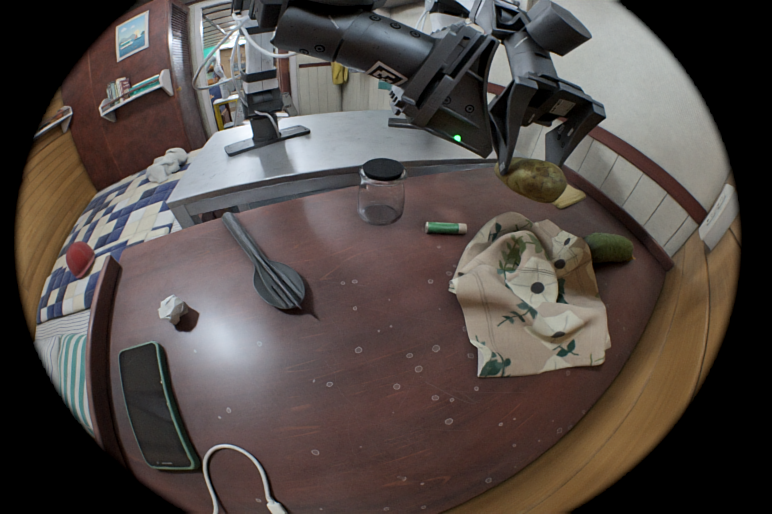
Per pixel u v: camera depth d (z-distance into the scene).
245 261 0.252
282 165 0.397
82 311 0.381
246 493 0.073
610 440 0.059
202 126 1.591
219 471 0.084
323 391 0.161
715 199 0.129
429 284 0.243
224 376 0.157
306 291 0.231
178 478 0.059
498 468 0.102
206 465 0.084
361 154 0.433
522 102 0.165
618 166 0.387
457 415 0.146
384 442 0.130
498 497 0.070
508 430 0.130
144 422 0.088
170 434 0.091
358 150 0.446
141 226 0.696
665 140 0.225
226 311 0.205
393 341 0.198
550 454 0.098
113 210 0.777
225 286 0.226
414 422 0.143
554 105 0.170
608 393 0.130
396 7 0.795
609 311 0.209
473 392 0.161
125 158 1.038
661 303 0.191
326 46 0.118
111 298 0.182
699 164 0.152
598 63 0.281
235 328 0.193
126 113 0.818
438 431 0.136
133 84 0.701
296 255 0.263
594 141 0.426
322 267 0.253
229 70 4.909
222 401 0.139
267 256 0.260
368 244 0.280
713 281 0.071
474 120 0.170
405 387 0.167
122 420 0.081
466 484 0.094
